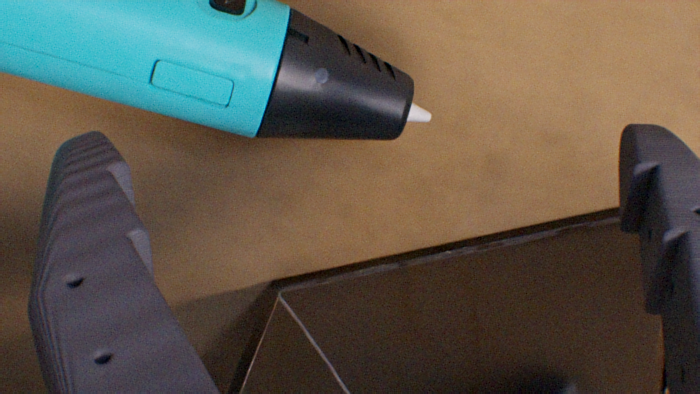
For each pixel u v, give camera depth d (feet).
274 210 0.880
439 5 0.769
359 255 0.886
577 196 0.822
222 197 0.884
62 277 0.503
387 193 0.852
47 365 0.487
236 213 0.889
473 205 0.843
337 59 0.757
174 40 0.737
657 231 0.535
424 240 0.867
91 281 0.502
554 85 0.782
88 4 0.731
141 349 0.482
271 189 0.871
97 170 0.539
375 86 0.762
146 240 0.523
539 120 0.798
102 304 0.495
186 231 0.907
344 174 0.851
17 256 0.955
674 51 0.753
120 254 0.510
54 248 0.512
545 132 0.801
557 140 0.803
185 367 0.477
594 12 0.750
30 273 0.962
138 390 0.472
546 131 0.801
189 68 0.740
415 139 0.824
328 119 0.760
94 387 0.473
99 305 0.495
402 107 0.768
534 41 0.769
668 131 0.564
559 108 0.790
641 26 0.749
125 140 0.874
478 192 0.837
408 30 0.783
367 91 0.761
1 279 0.971
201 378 0.474
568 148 0.804
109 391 0.471
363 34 0.791
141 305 0.494
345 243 0.883
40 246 0.517
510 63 0.780
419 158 0.832
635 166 0.546
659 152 0.550
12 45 0.737
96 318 0.491
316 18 0.791
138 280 0.502
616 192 0.814
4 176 0.915
